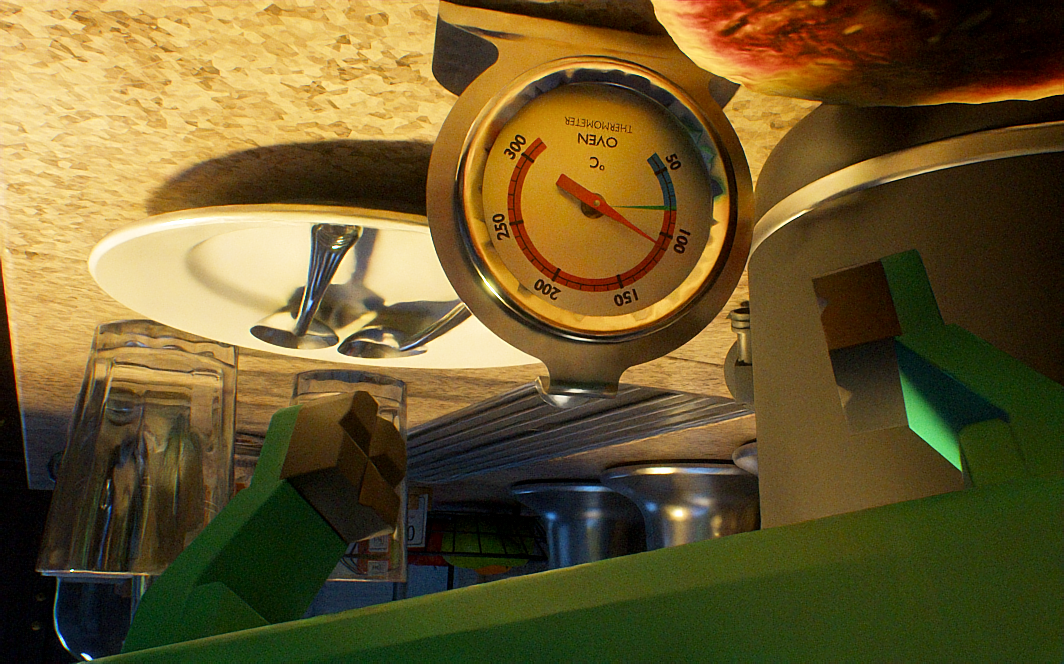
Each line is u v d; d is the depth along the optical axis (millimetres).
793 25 119
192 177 252
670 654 93
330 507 148
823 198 187
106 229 292
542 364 453
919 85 134
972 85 134
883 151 178
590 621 98
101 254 256
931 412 125
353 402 150
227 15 179
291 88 205
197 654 113
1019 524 90
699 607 95
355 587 2470
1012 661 82
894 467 168
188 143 233
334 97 208
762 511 208
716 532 784
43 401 587
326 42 187
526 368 462
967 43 123
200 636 125
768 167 211
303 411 152
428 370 473
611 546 947
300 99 210
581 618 99
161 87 206
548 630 99
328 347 347
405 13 177
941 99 139
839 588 92
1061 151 162
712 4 115
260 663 108
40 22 183
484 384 502
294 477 142
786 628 91
